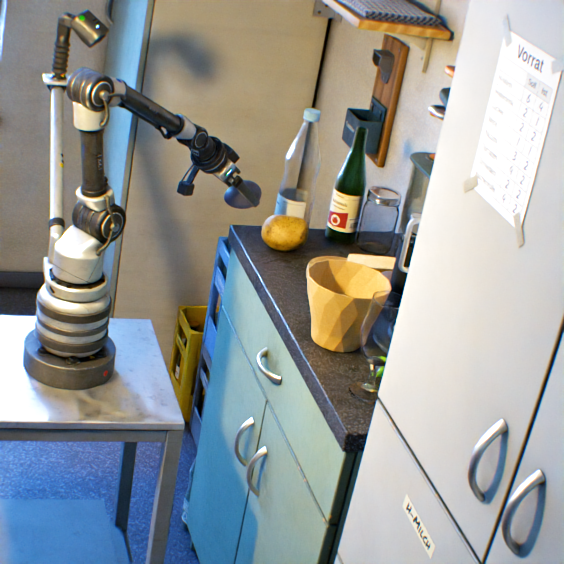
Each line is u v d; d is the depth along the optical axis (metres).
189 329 3.251
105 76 1.840
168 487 2.083
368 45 2.921
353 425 1.813
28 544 2.278
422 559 1.532
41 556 2.253
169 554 2.827
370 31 2.908
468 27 1.429
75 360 2.041
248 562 2.306
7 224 3.841
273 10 3.101
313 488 1.952
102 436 1.992
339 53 3.121
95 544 2.321
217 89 3.175
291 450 2.073
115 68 3.433
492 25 1.367
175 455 2.051
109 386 2.085
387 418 1.662
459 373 1.447
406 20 2.427
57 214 2.122
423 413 1.546
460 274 1.451
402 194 2.711
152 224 3.328
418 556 1.544
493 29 1.365
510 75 1.324
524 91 1.293
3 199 3.792
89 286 2.005
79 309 2.002
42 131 3.713
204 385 3.182
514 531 1.297
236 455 2.319
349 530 1.789
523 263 1.298
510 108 1.325
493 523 1.347
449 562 1.454
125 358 2.185
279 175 3.361
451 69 1.819
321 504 1.913
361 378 1.953
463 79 1.444
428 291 1.540
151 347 2.240
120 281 3.391
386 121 2.761
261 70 3.182
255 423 2.279
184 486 3.099
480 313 1.397
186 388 3.316
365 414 1.849
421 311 1.560
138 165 3.225
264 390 2.228
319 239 2.465
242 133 3.263
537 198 1.268
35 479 3.002
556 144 1.228
